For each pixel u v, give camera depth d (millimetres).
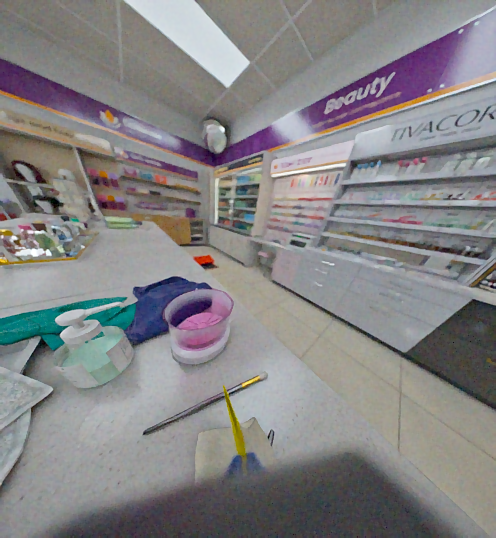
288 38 1371
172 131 2757
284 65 1616
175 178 3103
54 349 219
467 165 899
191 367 227
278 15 1225
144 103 2384
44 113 1891
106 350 198
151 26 1421
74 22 1476
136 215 2676
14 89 1703
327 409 198
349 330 1435
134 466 136
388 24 1124
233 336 295
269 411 188
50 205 2128
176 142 2854
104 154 2212
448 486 599
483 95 902
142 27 1439
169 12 1295
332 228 1598
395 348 1239
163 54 1673
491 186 923
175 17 1324
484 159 852
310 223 1931
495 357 830
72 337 157
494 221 912
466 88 928
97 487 124
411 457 664
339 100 1438
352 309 1384
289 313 1572
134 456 142
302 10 1172
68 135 1913
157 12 1306
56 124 1825
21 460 132
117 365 196
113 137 2341
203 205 3699
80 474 129
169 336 275
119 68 1932
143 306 333
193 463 142
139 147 2576
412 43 1059
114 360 190
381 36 1163
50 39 1676
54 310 279
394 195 1207
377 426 754
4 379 161
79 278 421
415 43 1050
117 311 305
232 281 2127
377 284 1190
